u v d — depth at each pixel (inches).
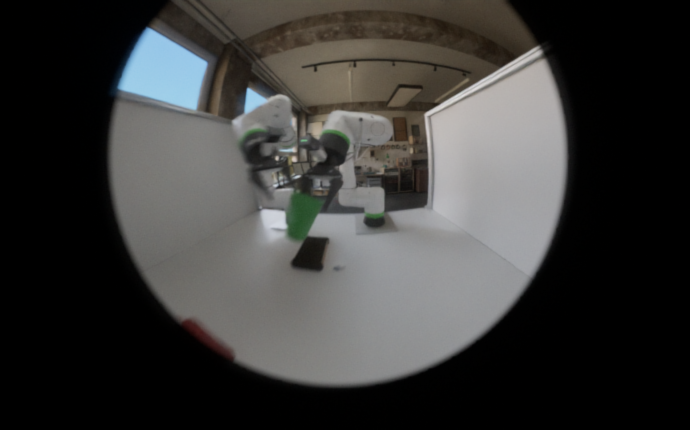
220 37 41.13
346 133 14.94
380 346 4.37
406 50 69.65
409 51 70.09
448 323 4.27
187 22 19.03
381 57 81.00
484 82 12.57
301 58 79.94
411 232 24.77
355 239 25.45
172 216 12.47
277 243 23.47
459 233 19.02
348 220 34.92
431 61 75.63
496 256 8.85
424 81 107.49
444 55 64.78
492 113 12.96
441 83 104.82
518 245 5.84
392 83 119.32
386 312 8.39
